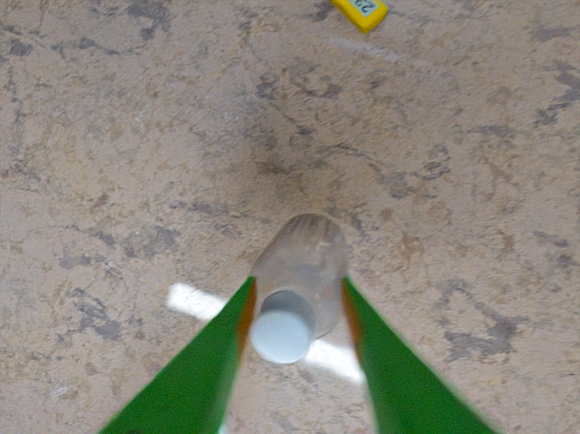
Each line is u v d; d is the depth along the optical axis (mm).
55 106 417
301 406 363
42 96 420
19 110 421
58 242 404
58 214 406
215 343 110
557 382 340
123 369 385
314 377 363
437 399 84
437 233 362
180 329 381
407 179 369
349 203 373
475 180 362
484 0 375
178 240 389
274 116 389
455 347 352
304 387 364
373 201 371
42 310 399
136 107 406
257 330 148
